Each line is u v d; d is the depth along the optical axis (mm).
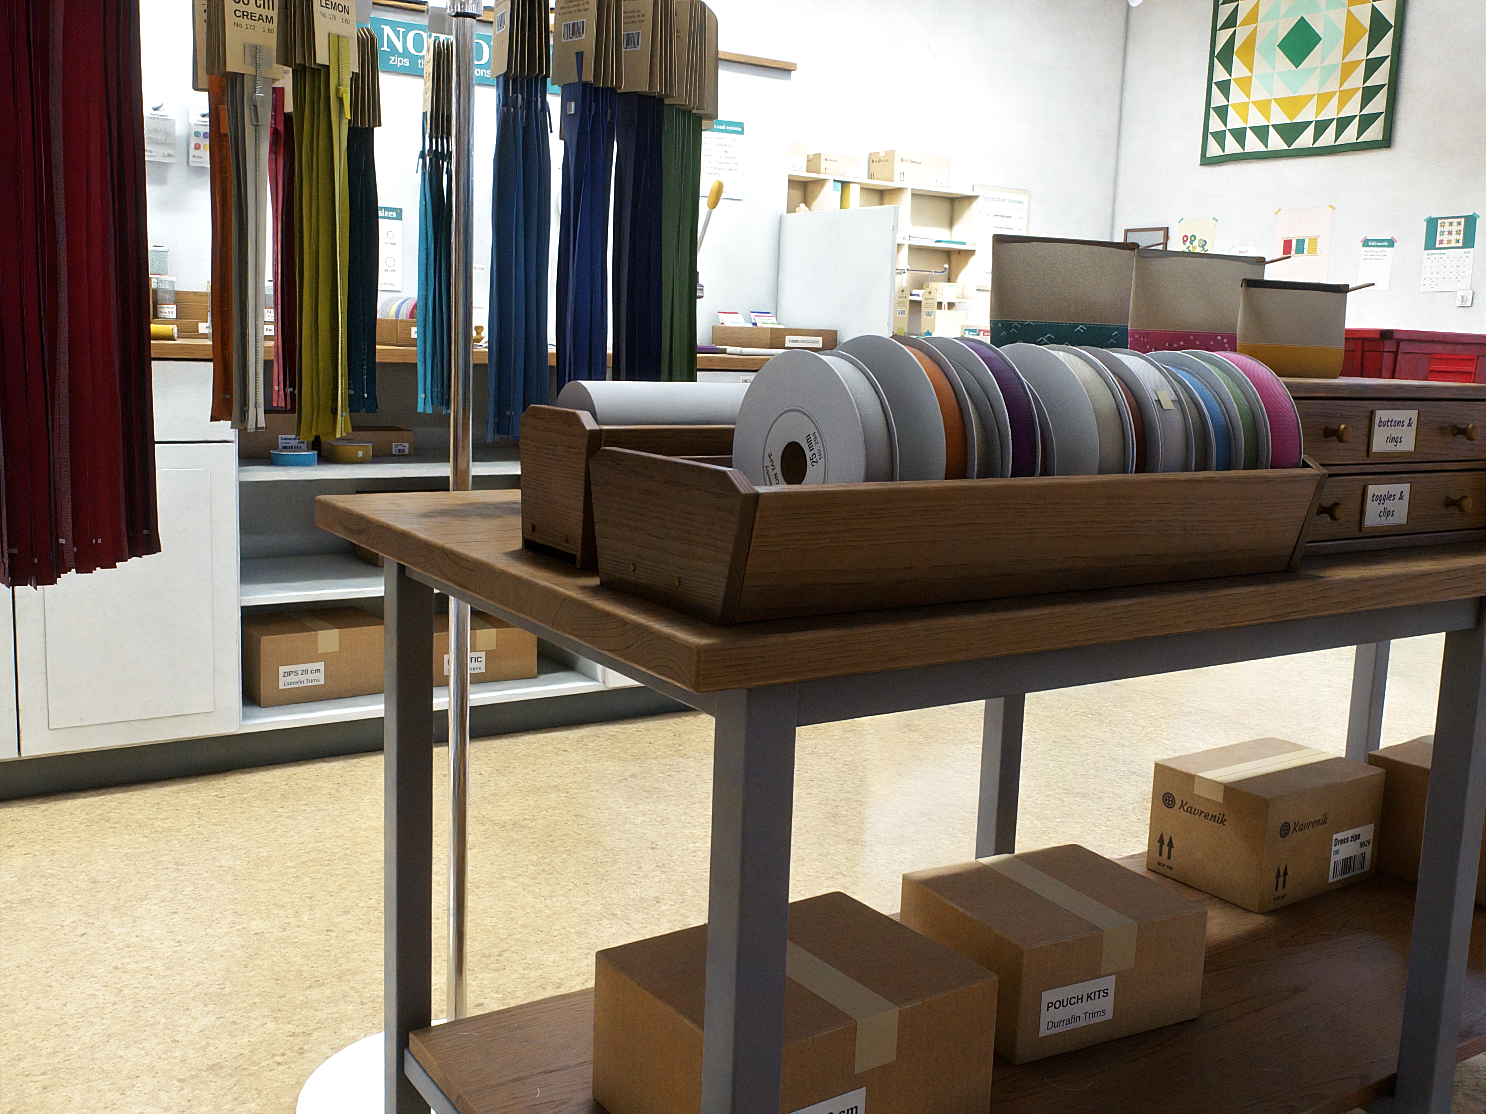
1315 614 1157
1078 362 1080
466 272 1627
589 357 1456
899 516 922
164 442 2829
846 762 3253
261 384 1476
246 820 2735
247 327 1487
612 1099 1349
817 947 1387
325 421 1420
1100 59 9920
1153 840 2031
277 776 3003
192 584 2871
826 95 8719
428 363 1874
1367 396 1289
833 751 3335
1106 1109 1397
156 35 3161
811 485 883
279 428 3228
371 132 1799
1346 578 1174
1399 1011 1629
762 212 4090
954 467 968
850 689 956
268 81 1432
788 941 1397
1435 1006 1428
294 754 3104
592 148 1424
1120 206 10145
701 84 1524
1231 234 9374
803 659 876
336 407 1423
